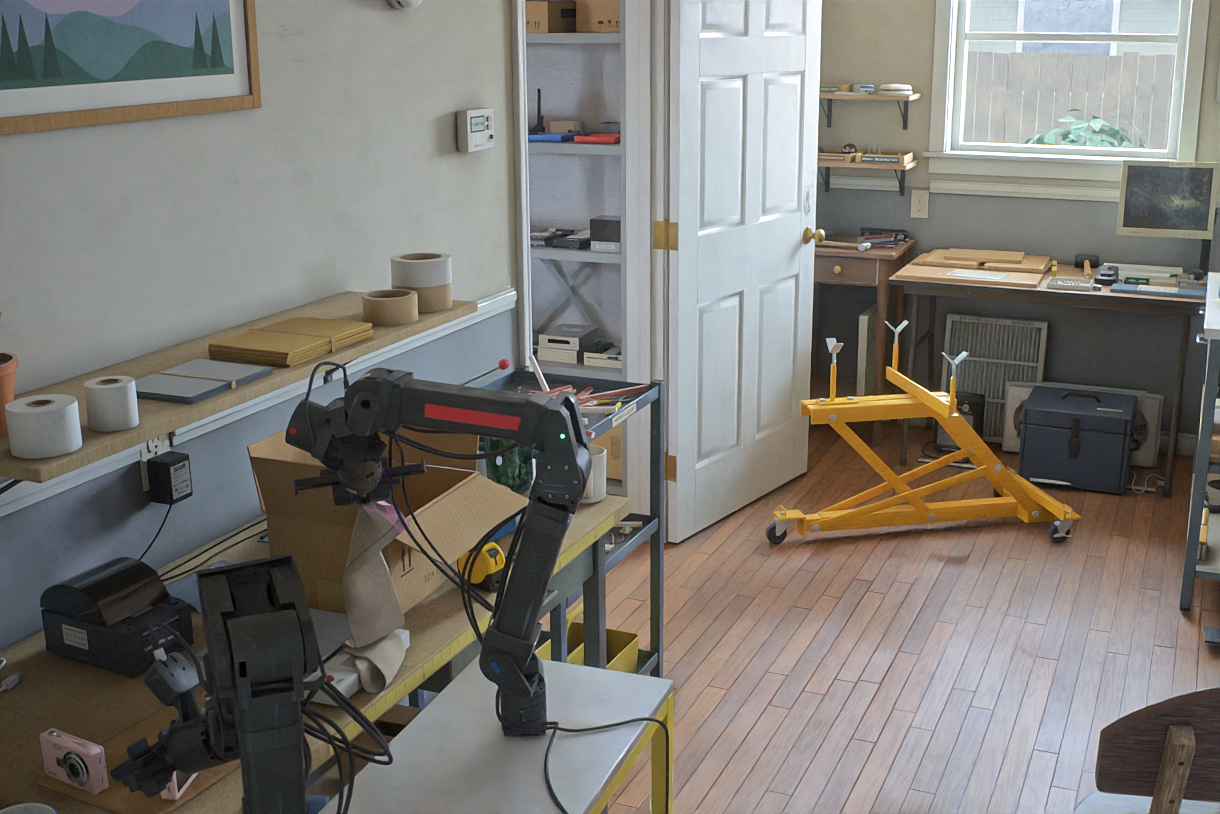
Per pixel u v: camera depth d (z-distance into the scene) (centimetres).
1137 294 486.1
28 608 205.3
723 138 439.5
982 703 348.9
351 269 275.1
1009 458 543.0
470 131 306.8
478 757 171.4
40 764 169.3
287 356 212.7
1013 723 338.7
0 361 181.8
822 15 560.1
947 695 353.3
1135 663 369.4
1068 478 505.2
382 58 277.1
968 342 565.2
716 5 424.2
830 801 305.7
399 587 211.2
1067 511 453.1
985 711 344.8
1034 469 509.5
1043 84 1262.4
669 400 442.9
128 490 222.8
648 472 451.7
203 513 240.8
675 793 309.5
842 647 381.0
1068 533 454.8
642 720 180.1
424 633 206.4
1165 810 180.4
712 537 462.6
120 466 219.5
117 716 181.4
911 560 441.8
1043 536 461.1
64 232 204.3
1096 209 536.4
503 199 330.9
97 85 206.1
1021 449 509.6
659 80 417.1
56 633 197.3
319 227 263.7
